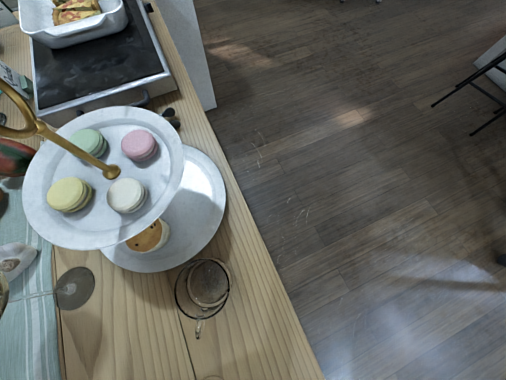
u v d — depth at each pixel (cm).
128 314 33.3
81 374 30.5
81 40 45.8
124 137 24.8
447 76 152.5
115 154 26.4
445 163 126.5
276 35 168.7
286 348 31.7
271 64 156.8
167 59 54.2
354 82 150.3
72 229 22.6
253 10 180.5
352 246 108.8
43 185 24.3
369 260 106.2
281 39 167.0
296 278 103.2
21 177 41.8
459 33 169.7
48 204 22.1
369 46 164.1
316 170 124.7
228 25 173.2
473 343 93.5
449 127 136.1
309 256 106.9
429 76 152.5
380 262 105.9
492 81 150.7
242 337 32.2
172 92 50.1
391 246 108.8
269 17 177.1
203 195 40.1
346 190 120.1
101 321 32.9
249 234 37.9
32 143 44.9
